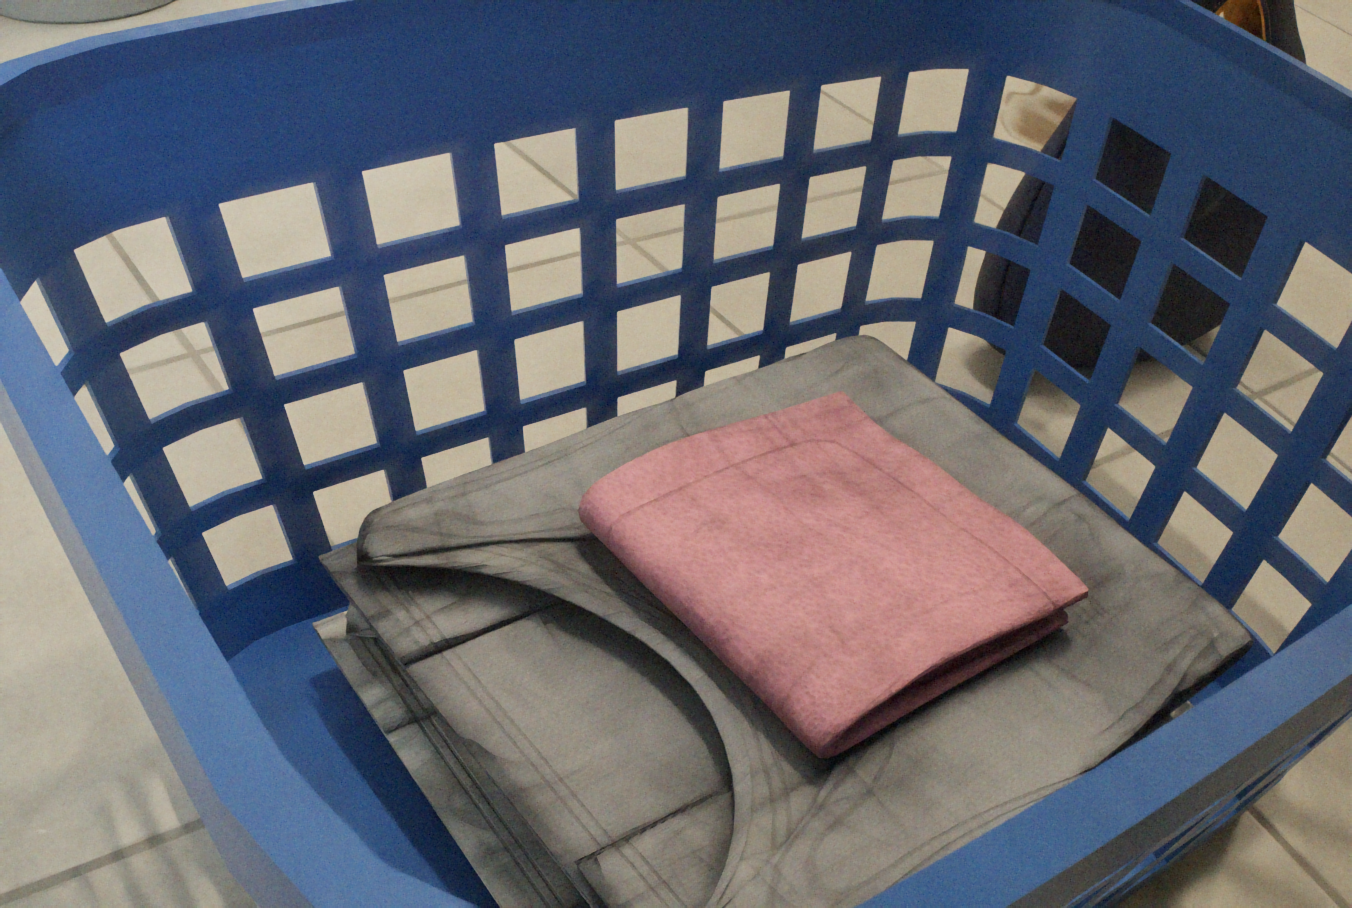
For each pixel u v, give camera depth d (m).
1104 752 0.471
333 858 0.220
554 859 0.456
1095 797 0.232
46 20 1.109
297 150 0.498
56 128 0.446
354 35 0.482
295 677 0.603
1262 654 0.591
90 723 0.585
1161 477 0.626
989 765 0.464
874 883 0.428
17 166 0.438
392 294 0.822
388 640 0.518
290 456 0.574
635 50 0.541
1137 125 0.592
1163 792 0.234
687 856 0.448
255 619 0.611
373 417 0.583
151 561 0.266
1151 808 0.231
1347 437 0.775
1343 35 1.365
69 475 0.284
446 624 0.524
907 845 0.438
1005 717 0.480
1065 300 0.729
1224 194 0.734
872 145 0.632
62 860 0.536
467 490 0.555
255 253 0.852
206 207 0.493
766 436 0.551
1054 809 0.230
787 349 0.799
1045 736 0.474
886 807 0.450
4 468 0.700
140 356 0.771
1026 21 0.609
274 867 0.221
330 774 0.567
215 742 0.236
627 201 0.582
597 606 0.517
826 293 0.846
